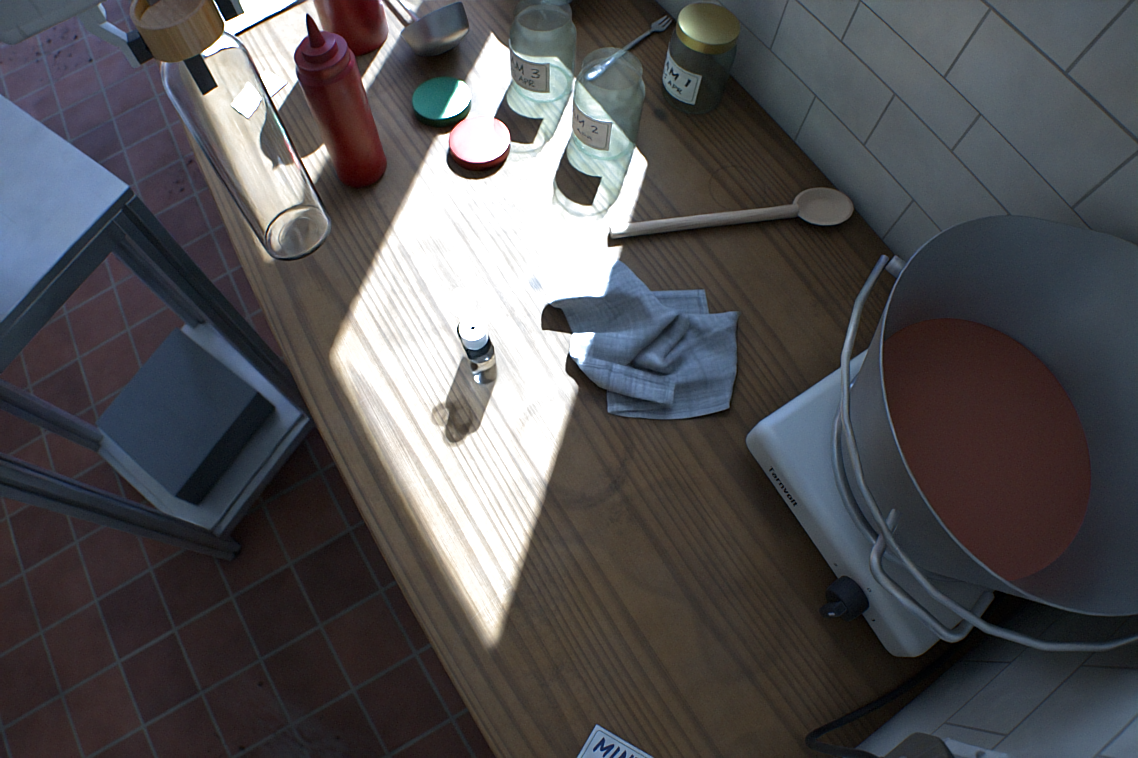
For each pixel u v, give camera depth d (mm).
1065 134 446
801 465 537
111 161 1819
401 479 592
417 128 731
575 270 668
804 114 694
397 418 611
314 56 540
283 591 1404
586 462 599
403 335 641
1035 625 495
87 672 1325
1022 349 521
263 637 1368
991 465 485
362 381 624
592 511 584
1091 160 438
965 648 541
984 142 513
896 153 608
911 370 513
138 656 1342
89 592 1387
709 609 555
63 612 1369
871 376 418
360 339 639
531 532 577
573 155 719
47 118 1886
